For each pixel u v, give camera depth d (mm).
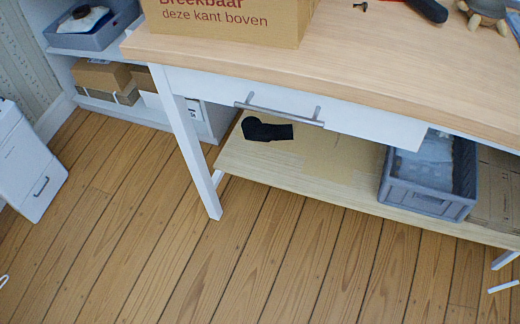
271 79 552
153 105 1492
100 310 1064
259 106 607
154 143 1519
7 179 1086
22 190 1174
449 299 981
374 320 984
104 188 1390
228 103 692
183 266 1160
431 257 1088
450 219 939
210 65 579
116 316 1050
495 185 967
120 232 1257
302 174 1119
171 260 1177
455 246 1098
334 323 996
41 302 1075
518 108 447
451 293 993
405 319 969
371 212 1018
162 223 1271
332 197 1058
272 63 541
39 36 1303
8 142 1060
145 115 1496
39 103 1487
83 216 1311
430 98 470
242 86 636
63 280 1137
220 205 1224
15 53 1249
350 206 1037
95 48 1248
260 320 1026
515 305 911
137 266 1168
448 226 950
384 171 1066
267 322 1020
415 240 1137
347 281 1079
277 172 1132
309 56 546
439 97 470
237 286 1104
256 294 1082
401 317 975
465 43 556
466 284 1001
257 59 550
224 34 583
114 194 1369
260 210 1279
